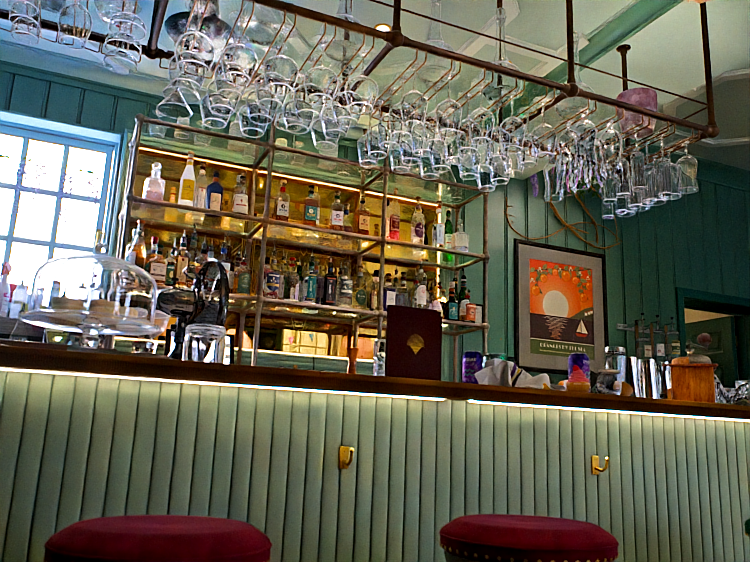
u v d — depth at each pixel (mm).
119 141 3939
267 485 1559
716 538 2064
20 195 3598
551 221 5085
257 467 1555
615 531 1920
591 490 1913
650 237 5466
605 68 3546
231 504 1518
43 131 3875
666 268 5473
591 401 1892
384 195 4059
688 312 6721
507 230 4906
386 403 1712
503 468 1813
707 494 2083
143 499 1447
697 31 3208
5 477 1353
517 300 4796
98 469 1422
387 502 1668
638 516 1962
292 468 1587
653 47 3347
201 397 1536
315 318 4107
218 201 3705
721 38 3254
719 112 4937
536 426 1880
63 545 997
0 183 3754
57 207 3849
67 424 1417
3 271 3414
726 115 4977
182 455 1494
